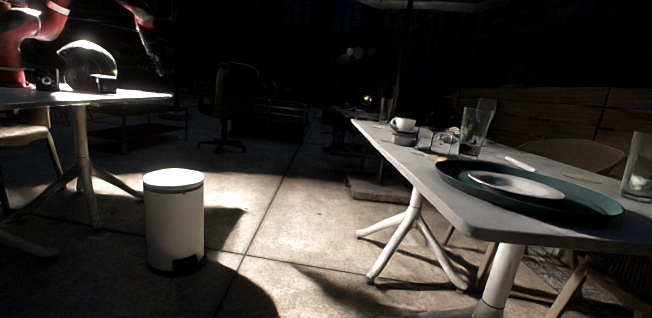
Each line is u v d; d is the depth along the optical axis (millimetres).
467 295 1434
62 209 1742
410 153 860
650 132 1440
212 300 1194
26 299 1045
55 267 1240
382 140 1048
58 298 1077
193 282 1284
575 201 541
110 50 9983
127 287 1194
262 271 1429
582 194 589
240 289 1282
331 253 1671
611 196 646
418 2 3622
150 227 1271
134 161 2849
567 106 1988
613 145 1634
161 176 1288
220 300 1200
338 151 4346
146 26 1556
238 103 3502
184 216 1281
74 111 1594
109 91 1446
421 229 1548
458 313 911
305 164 3569
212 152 3579
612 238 392
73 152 2880
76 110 1593
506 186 567
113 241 1498
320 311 1214
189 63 14535
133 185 2260
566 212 422
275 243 1700
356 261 1621
